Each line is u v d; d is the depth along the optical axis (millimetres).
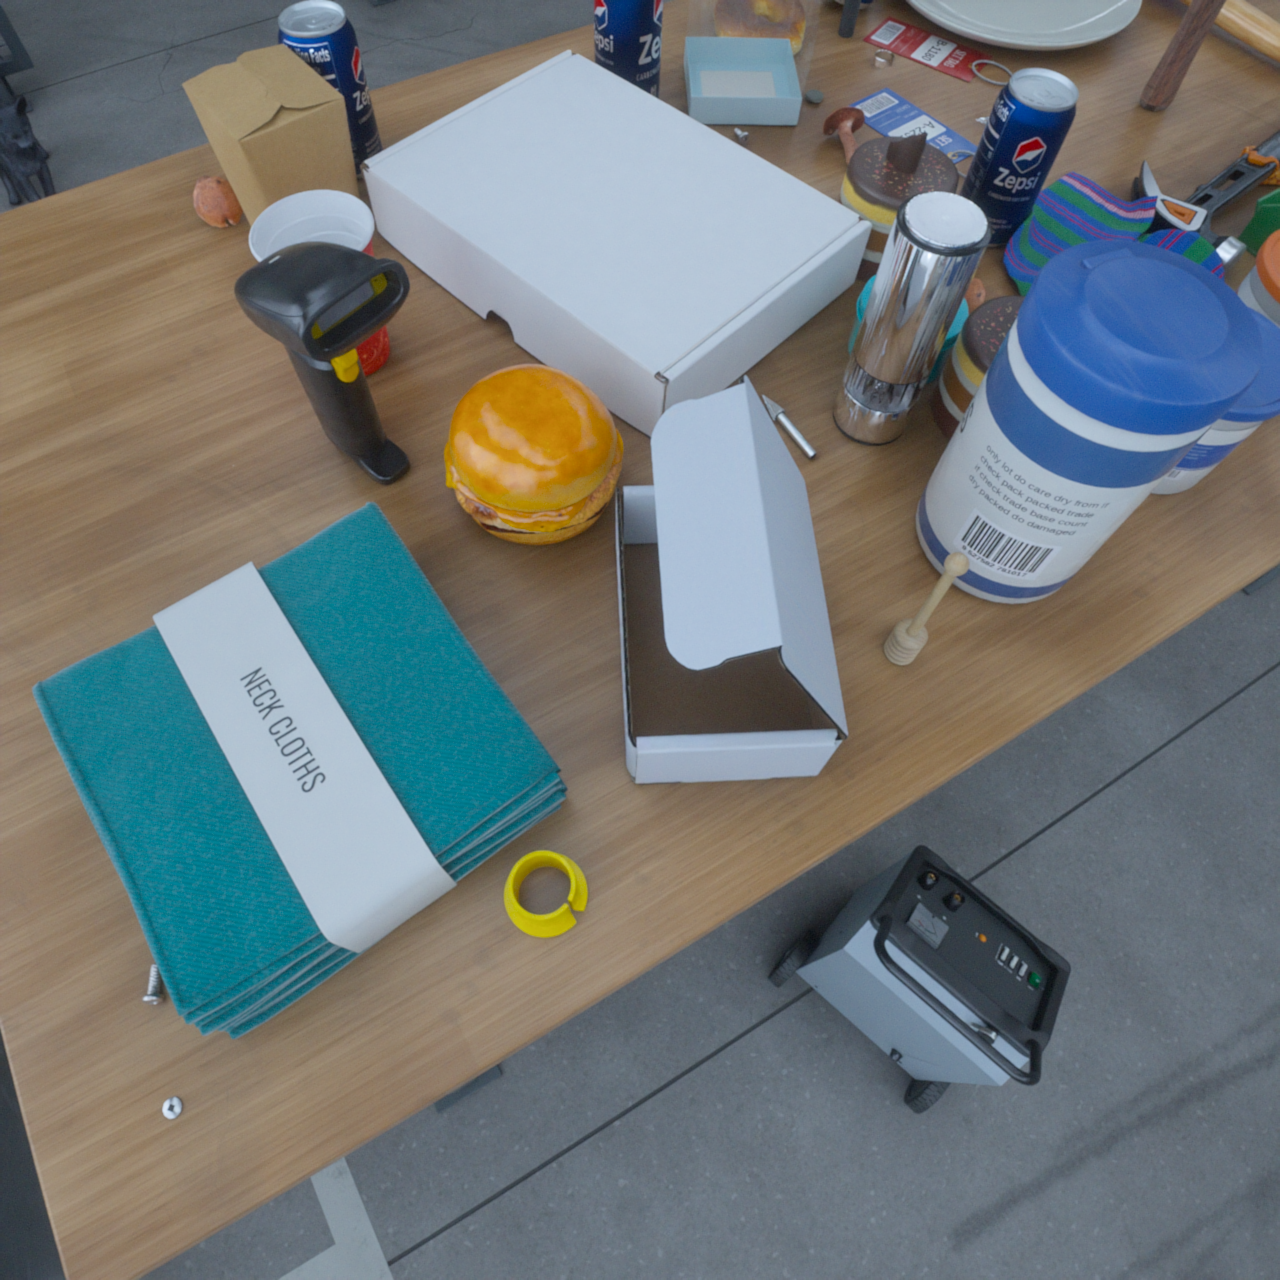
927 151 635
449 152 647
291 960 388
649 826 474
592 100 681
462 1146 1133
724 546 386
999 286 677
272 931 390
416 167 638
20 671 509
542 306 586
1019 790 1374
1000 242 689
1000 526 478
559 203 621
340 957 424
